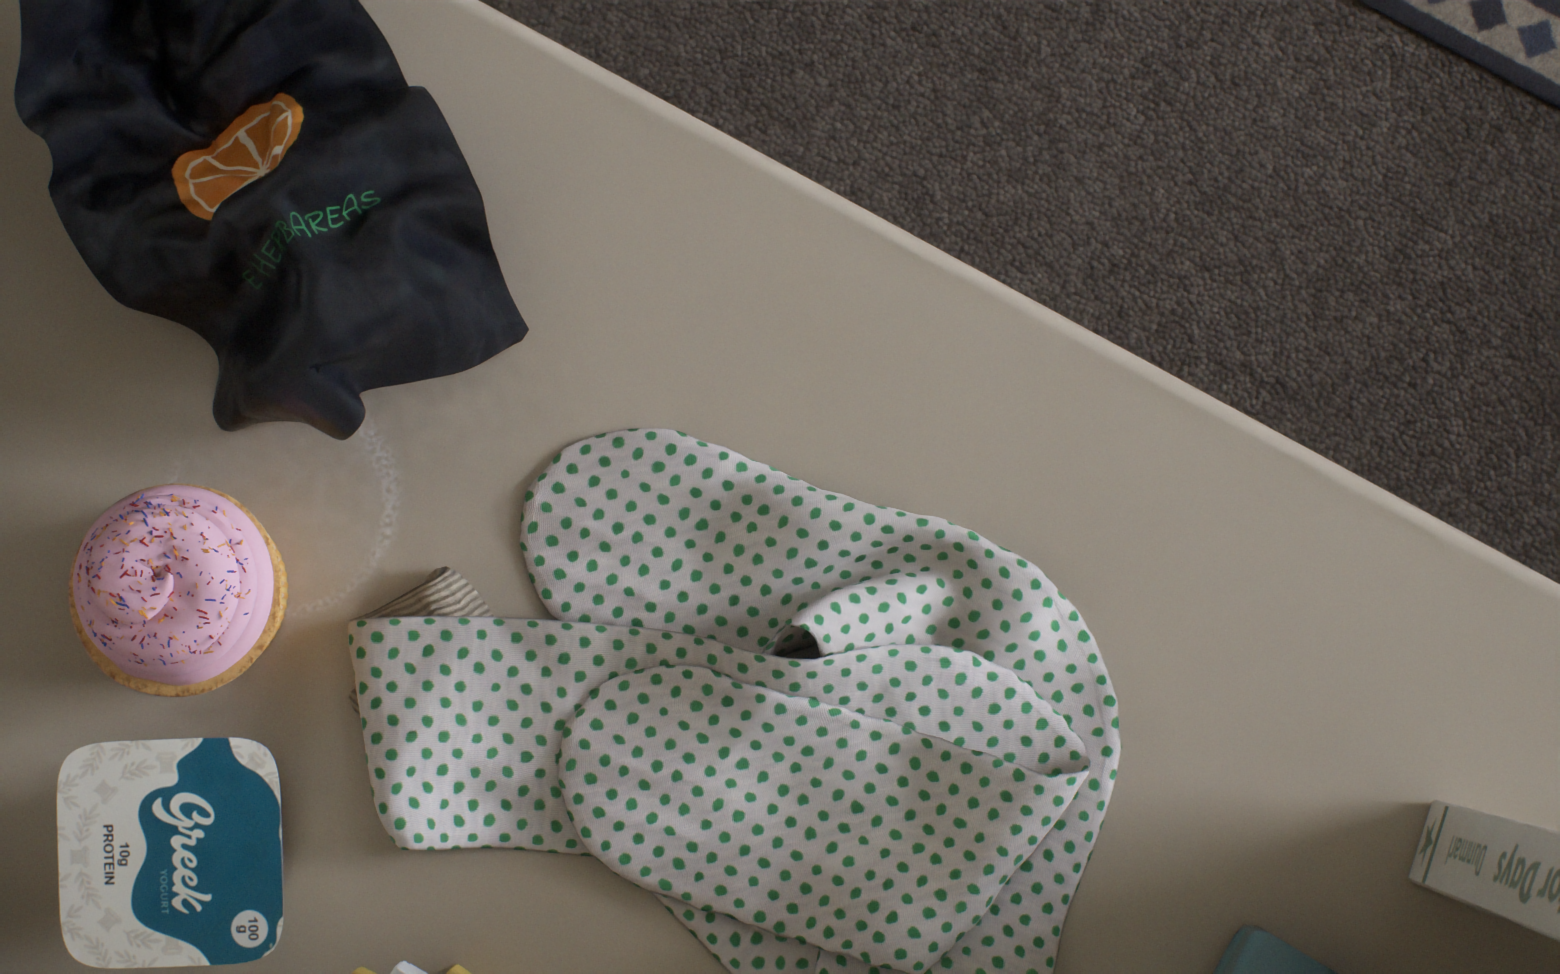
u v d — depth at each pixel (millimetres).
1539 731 727
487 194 739
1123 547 731
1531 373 1478
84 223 710
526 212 739
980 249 1484
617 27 1495
